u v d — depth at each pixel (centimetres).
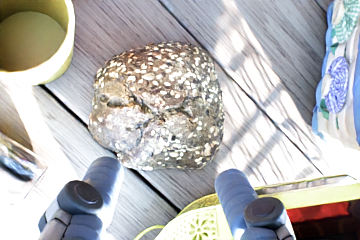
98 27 27.9
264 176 31.6
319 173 33.2
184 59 26.2
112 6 28.2
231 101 30.9
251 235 10.9
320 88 30.6
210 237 21.4
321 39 33.7
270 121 32.0
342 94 25.0
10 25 25.7
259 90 31.7
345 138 26.0
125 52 26.8
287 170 32.2
